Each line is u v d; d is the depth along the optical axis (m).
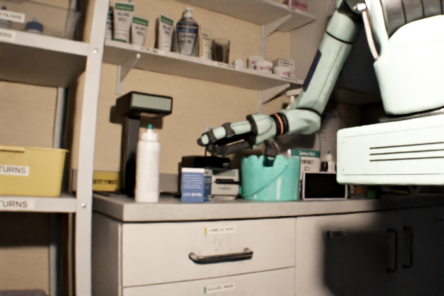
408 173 0.482
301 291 1.113
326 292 1.175
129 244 0.817
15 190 0.793
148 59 1.321
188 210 0.890
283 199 1.144
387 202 1.355
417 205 1.471
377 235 1.347
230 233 0.984
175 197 1.125
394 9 0.493
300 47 1.885
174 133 1.530
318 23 1.806
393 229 1.370
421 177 0.467
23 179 0.805
